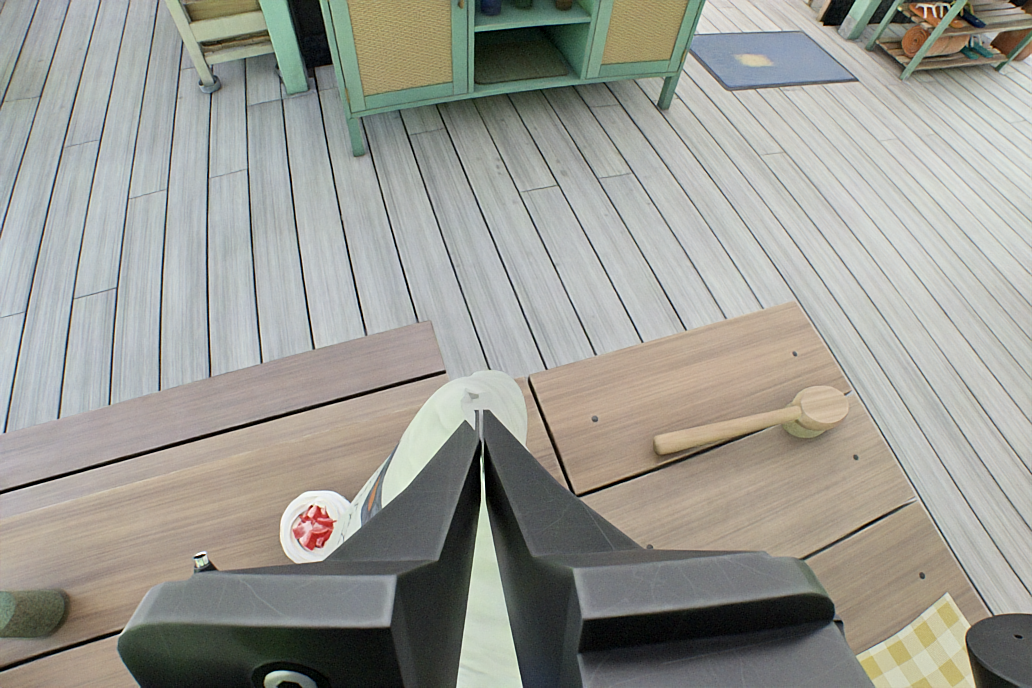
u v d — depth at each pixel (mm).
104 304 1372
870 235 1737
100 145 1719
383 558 69
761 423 481
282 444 470
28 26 2088
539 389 517
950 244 1763
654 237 1628
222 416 774
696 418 514
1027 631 206
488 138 1811
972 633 214
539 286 1499
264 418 779
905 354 1485
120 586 395
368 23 1337
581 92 2001
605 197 1701
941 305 1602
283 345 1348
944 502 1251
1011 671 188
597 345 1415
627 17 1574
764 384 539
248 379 808
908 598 435
